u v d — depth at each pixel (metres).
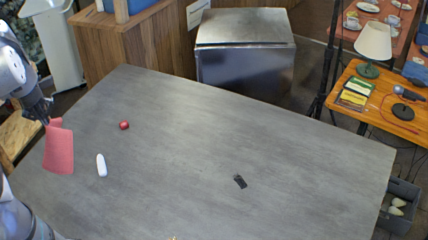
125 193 1.347
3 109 2.750
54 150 0.966
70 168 1.039
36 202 1.284
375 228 2.145
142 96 1.722
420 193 2.116
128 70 1.873
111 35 1.864
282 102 2.362
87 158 1.450
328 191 1.404
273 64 2.113
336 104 1.649
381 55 1.651
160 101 1.698
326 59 1.936
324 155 1.521
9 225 0.448
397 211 2.162
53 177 1.374
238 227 1.284
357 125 2.715
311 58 3.281
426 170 2.469
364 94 1.684
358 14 2.358
